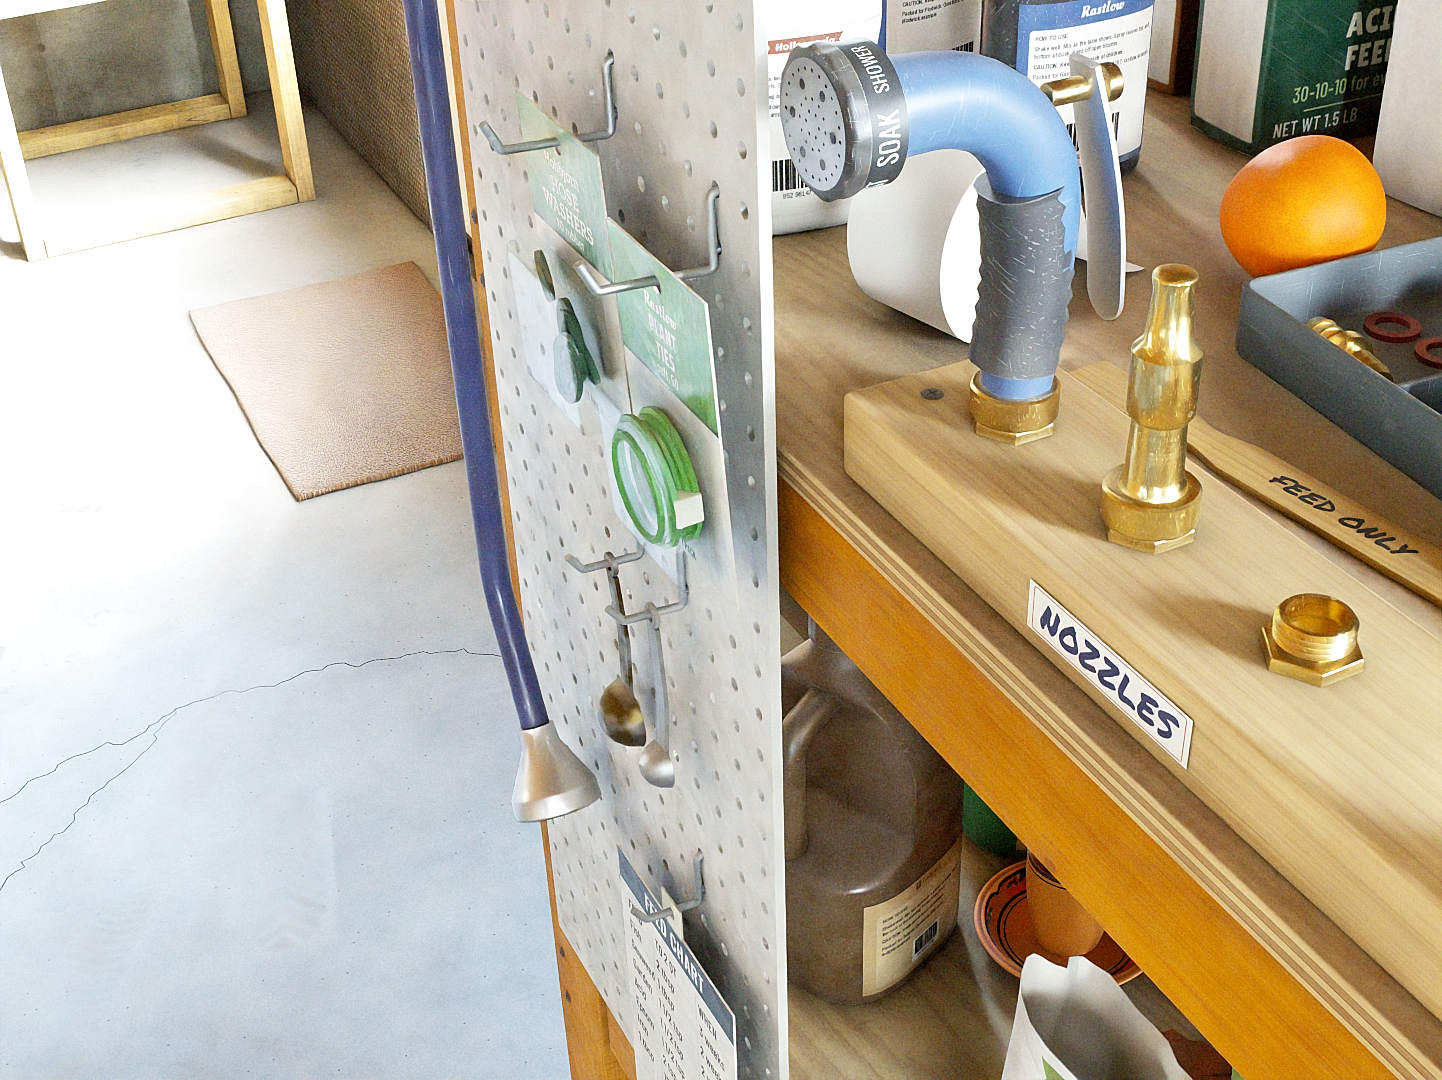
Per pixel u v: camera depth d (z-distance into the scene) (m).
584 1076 1.479
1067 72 0.951
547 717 1.130
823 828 1.284
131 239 3.862
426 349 3.386
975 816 1.432
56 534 2.927
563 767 1.118
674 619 0.948
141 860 2.298
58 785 2.421
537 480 1.104
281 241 3.830
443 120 0.962
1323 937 0.544
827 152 0.610
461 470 3.047
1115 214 0.682
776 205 0.952
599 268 0.828
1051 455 0.702
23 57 4.291
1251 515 0.664
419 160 3.744
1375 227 0.853
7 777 2.438
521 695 1.122
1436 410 0.769
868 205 0.836
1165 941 0.620
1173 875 0.604
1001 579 0.672
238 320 3.509
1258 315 0.817
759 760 0.892
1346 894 0.537
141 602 2.763
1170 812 0.592
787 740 1.225
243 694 2.570
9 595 2.790
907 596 0.719
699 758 0.973
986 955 1.356
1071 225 0.669
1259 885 0.563
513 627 1.119
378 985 2.113
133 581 2.810
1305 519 0.722
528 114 0.848
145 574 2.825
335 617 2.715
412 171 3.820
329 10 4.074
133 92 4.446
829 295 0.906
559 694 1.194
